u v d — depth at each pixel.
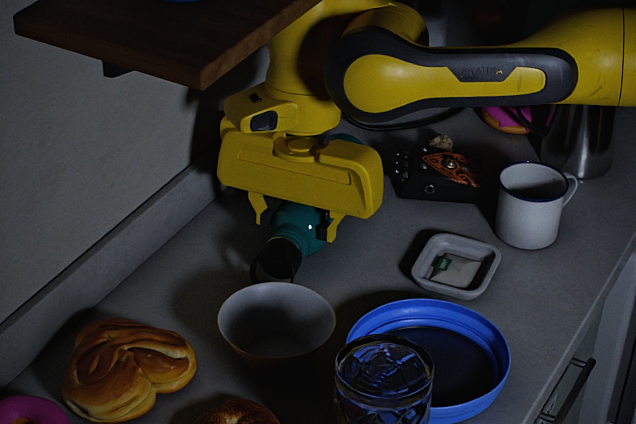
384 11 1.333
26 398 1.255
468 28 2.049
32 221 1.302
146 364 1.297
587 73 1.281
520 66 1.258
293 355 1.374
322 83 1.373
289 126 1.385
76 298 1.395
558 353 1.391
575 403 1.714
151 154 1.477
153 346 1.323
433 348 1.386
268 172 1.458
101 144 1.375
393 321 1.415
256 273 1.498
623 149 1.752
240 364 1.364
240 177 1.476
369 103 1.271
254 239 1.554
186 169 1.552
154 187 1.507
